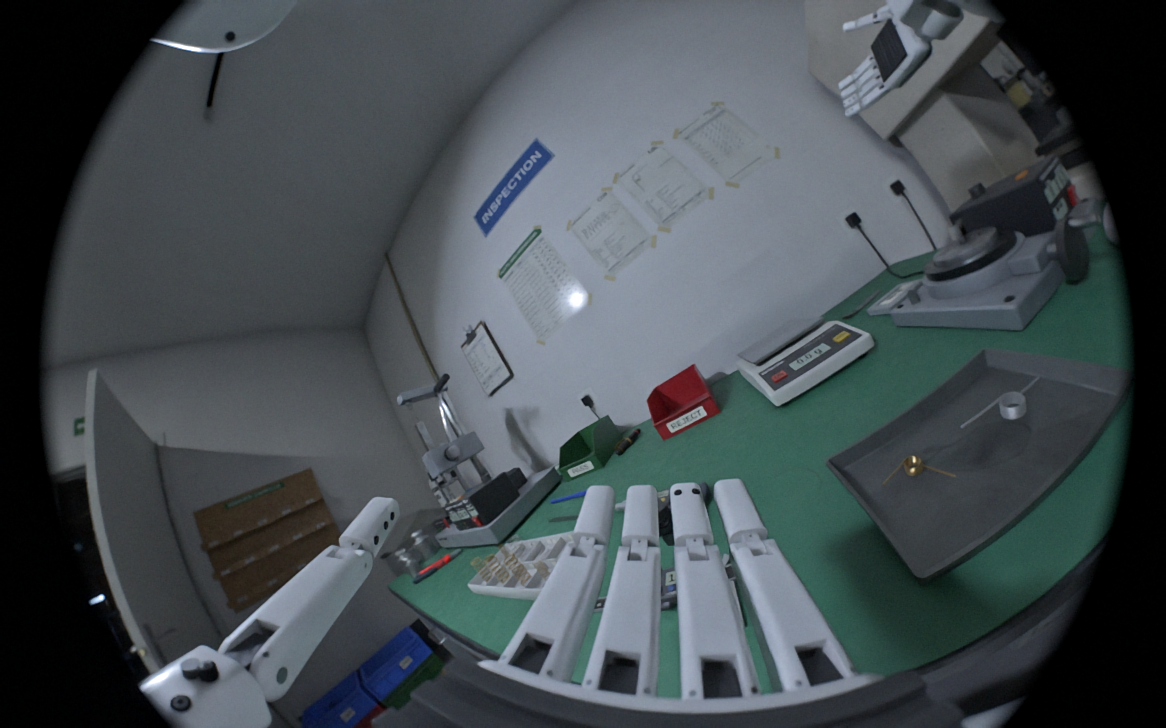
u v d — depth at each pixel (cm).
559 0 52.0
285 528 75.4
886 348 21.6
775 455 23.7
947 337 12.8
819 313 54.2
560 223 84.0
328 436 125.2
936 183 23.4
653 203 68.7
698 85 51.8
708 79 49.7
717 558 5.6
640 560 6.5
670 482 34.4
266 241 71.4
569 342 91.3
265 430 90.0
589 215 78.6
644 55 54.8
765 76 41.4
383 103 63.7
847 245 46.4
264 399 95.8
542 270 90.7
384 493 138.4
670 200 66.3
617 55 58.4
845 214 44.4
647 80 57.8
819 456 18.4
